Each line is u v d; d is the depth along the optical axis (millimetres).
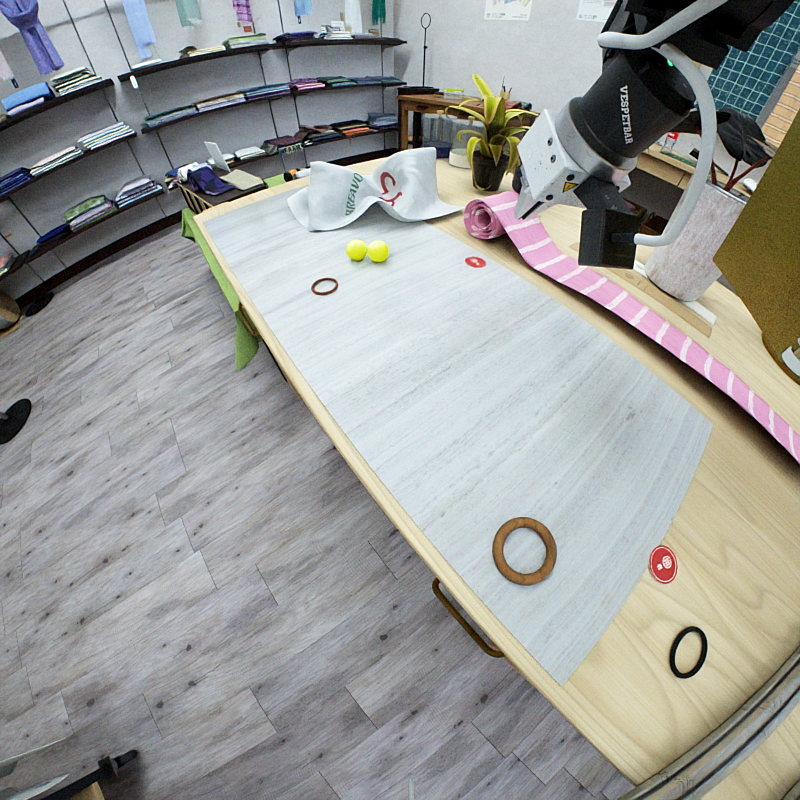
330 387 271
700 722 114
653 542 192
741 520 196
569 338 315
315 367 284
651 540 193
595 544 195
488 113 386
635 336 324
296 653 658
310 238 429
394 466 231
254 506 889
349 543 841
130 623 639
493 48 1546
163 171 1789
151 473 924
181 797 388
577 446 241
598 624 163
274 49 1595
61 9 654
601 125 138
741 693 119
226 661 625
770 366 310
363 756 514
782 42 489
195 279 1603
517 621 168
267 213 494
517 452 238
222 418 1067
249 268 385
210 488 912
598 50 1135
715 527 195
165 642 627
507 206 393
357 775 484
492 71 1681
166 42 1165
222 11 1209
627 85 110
